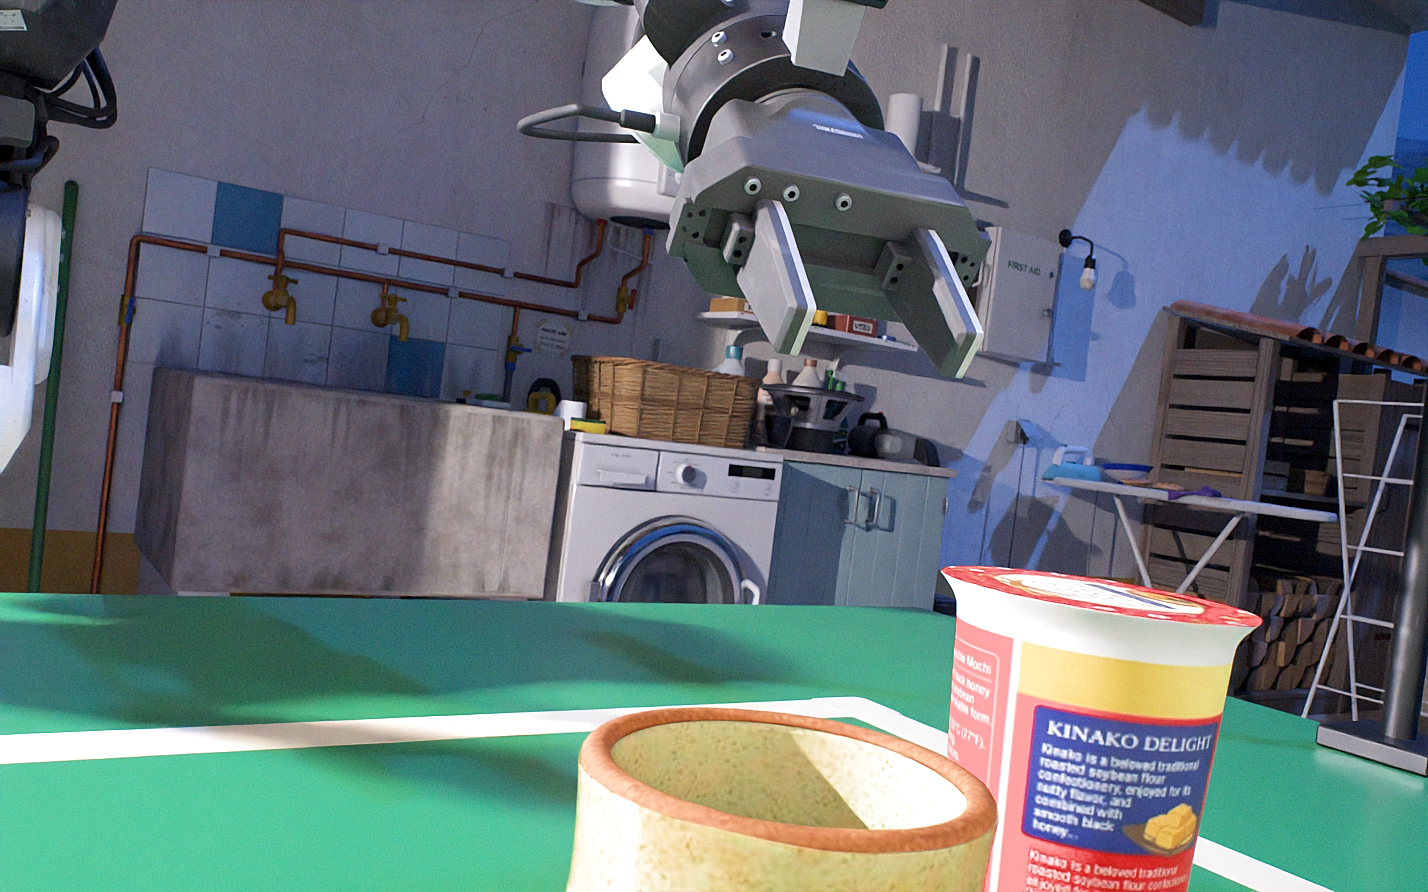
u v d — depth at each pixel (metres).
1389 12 5.540
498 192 3.136
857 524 3.338
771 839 0.154
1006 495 4.345
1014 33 4.162
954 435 4.167
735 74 0.463
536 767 0.432
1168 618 0.230
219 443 2.237
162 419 2.497
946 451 4.152
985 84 4.104
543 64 3.176
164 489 2.386
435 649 0.607
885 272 0.434
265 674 0.516
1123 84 4.515
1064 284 4.424
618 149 2.937
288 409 2.302
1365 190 5.558
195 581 2.234
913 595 3.486
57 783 0.359
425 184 3.024
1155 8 4.572
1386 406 4.904
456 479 2.508
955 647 0.265
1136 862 0.236
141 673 0.493
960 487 4.207
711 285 0.433
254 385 2.264
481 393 2.884
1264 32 4.998
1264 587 4.773
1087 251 4.481
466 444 2.513
